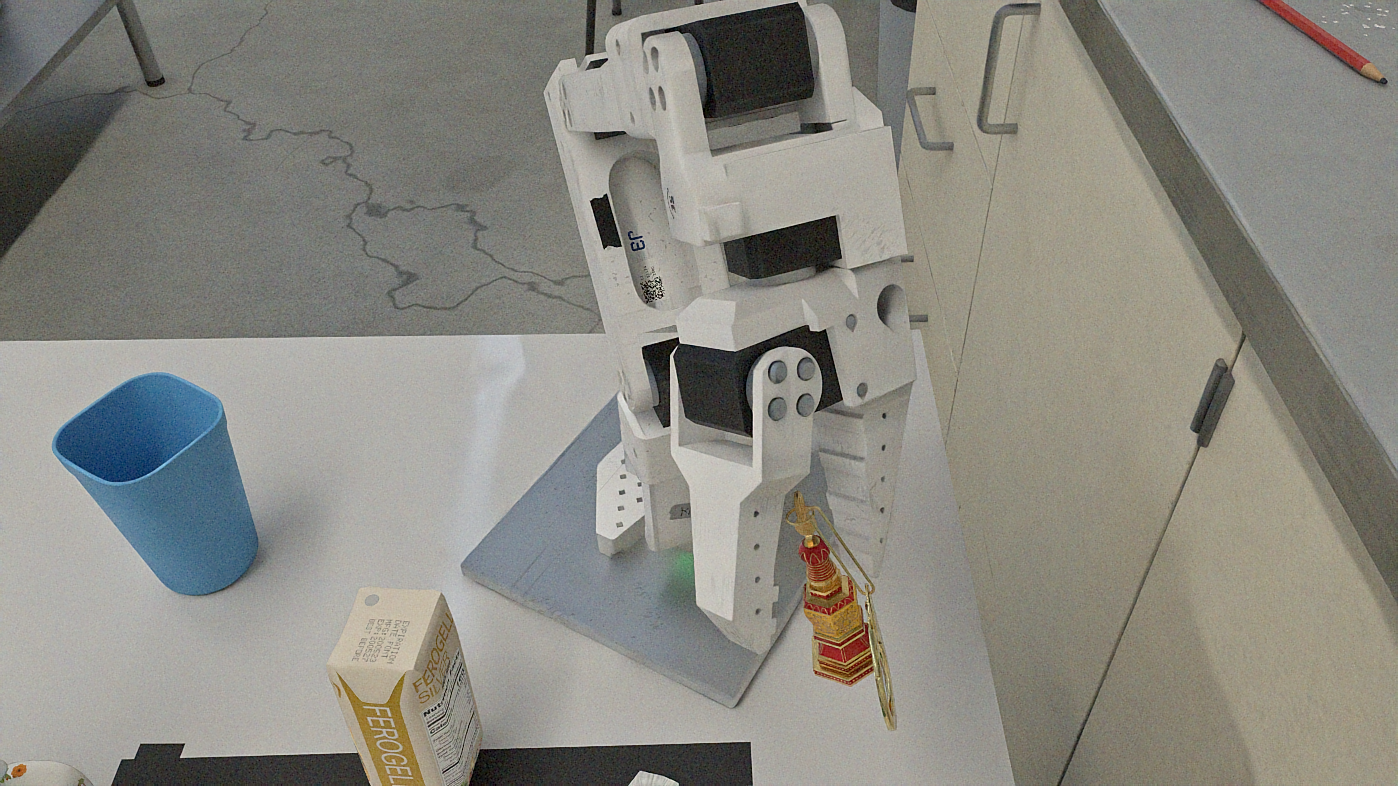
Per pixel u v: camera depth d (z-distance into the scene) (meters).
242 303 1.953
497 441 0.623
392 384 0.661
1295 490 0.508
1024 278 0.954
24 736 0.495
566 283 1.967
